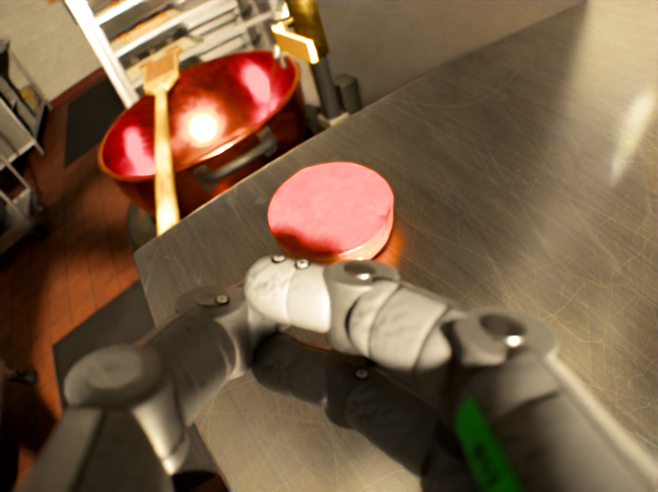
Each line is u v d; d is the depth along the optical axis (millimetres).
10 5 2829
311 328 83
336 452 134
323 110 521
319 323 80
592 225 168
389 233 190
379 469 126
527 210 183
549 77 254
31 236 1966
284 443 140
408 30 862
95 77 3733
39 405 1184
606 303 142
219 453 142
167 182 538
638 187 174
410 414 71
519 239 174
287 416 147
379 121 257
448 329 60
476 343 53
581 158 197
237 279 198
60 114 3359
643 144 192
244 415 151
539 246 169
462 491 52
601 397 119
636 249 153
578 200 179
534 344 52
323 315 79
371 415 75
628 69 244
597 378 124
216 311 84
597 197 177
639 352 125
